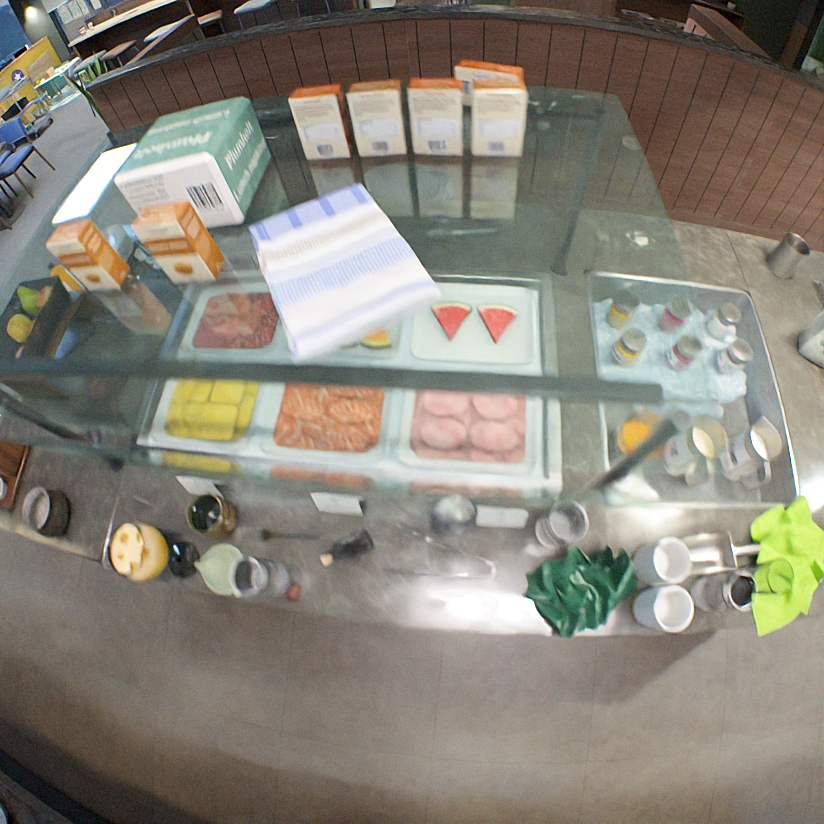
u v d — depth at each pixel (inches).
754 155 68.08
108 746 52.27
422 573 29.36
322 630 61.12
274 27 58.58
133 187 18.04
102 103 67.98
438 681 57.07
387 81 19.49
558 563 26.78
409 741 53.47
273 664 59.12
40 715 53.59
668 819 43.48
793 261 36.33
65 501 32.69
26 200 128.24
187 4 120.91
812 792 39.14
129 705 55.87
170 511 32.40
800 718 46.41
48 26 168.00
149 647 60.33
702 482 32.17
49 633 60.90
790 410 32.77
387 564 30.59
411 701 56.03
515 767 50.66
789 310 37.25
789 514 28.14
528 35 57.54
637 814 44.82
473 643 59.07
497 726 53.59
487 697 55.56
